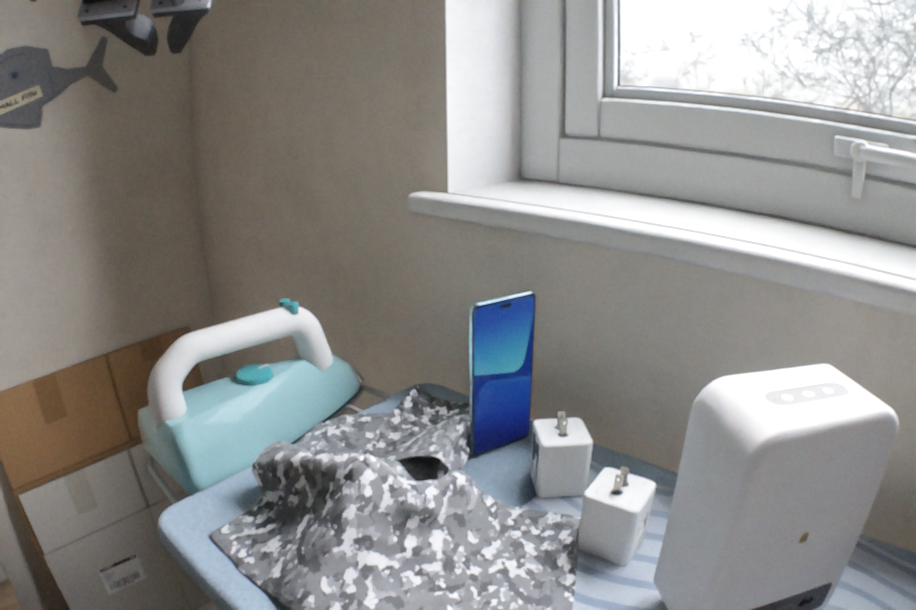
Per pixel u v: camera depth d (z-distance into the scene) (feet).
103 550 3.416
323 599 1.273
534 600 1.303
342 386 2.290
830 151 1.803
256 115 3.081
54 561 3.137
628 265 1.931
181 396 1.775
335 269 2.965
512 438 1.966
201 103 3.459
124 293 3.498
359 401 3.144
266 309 3.531
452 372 2.617
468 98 2.314
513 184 2.544
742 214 2.022
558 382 2.253
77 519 3.278
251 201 3.329
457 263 2.423
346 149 2.673
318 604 1.262
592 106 2.387
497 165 2.556
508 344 1.832
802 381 1.062
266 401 1.953
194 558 1.421
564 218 1.920
